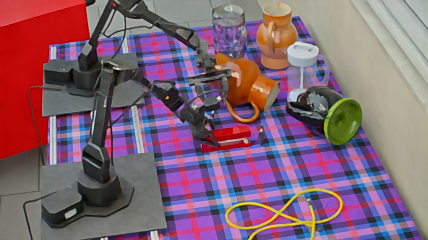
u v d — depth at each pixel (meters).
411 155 2.380
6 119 3.722
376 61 2.598
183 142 2.689
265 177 2.521
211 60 2.562
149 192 2.438
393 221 2.327
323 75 3.012
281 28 2.951
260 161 2.590
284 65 3.042
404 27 2.480
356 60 2.817
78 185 2.375
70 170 2.539
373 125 2.718
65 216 2.321
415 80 2.333
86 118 2.827
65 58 3.186
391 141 2.550
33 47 3.601
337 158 2.588
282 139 2.685
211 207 2.411
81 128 2.776
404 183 2.472
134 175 2.509
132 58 3.113
